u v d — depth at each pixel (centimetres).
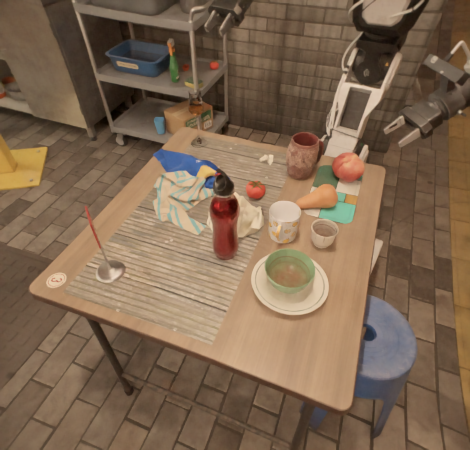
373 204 106.4
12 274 182.6
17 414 139.0
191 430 133.5
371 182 113.6
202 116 239.7
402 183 231.5
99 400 140.9
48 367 150.1
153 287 85.9
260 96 259.3
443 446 132.3
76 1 198.9
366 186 112.2
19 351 155.4
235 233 86.1
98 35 241.6
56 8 209.7
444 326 162.7
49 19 207.1
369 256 92.7
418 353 153.8
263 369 72.4
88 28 232.7
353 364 73.3
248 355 74.4
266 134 274.0
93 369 149.3
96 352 154.0
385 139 248.2
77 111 245.1
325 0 208.0
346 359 74.0
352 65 142.9
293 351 75.0
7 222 208.2
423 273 182.4
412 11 116.8
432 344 156.7
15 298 173.4
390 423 135.6
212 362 74.7
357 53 141.1
